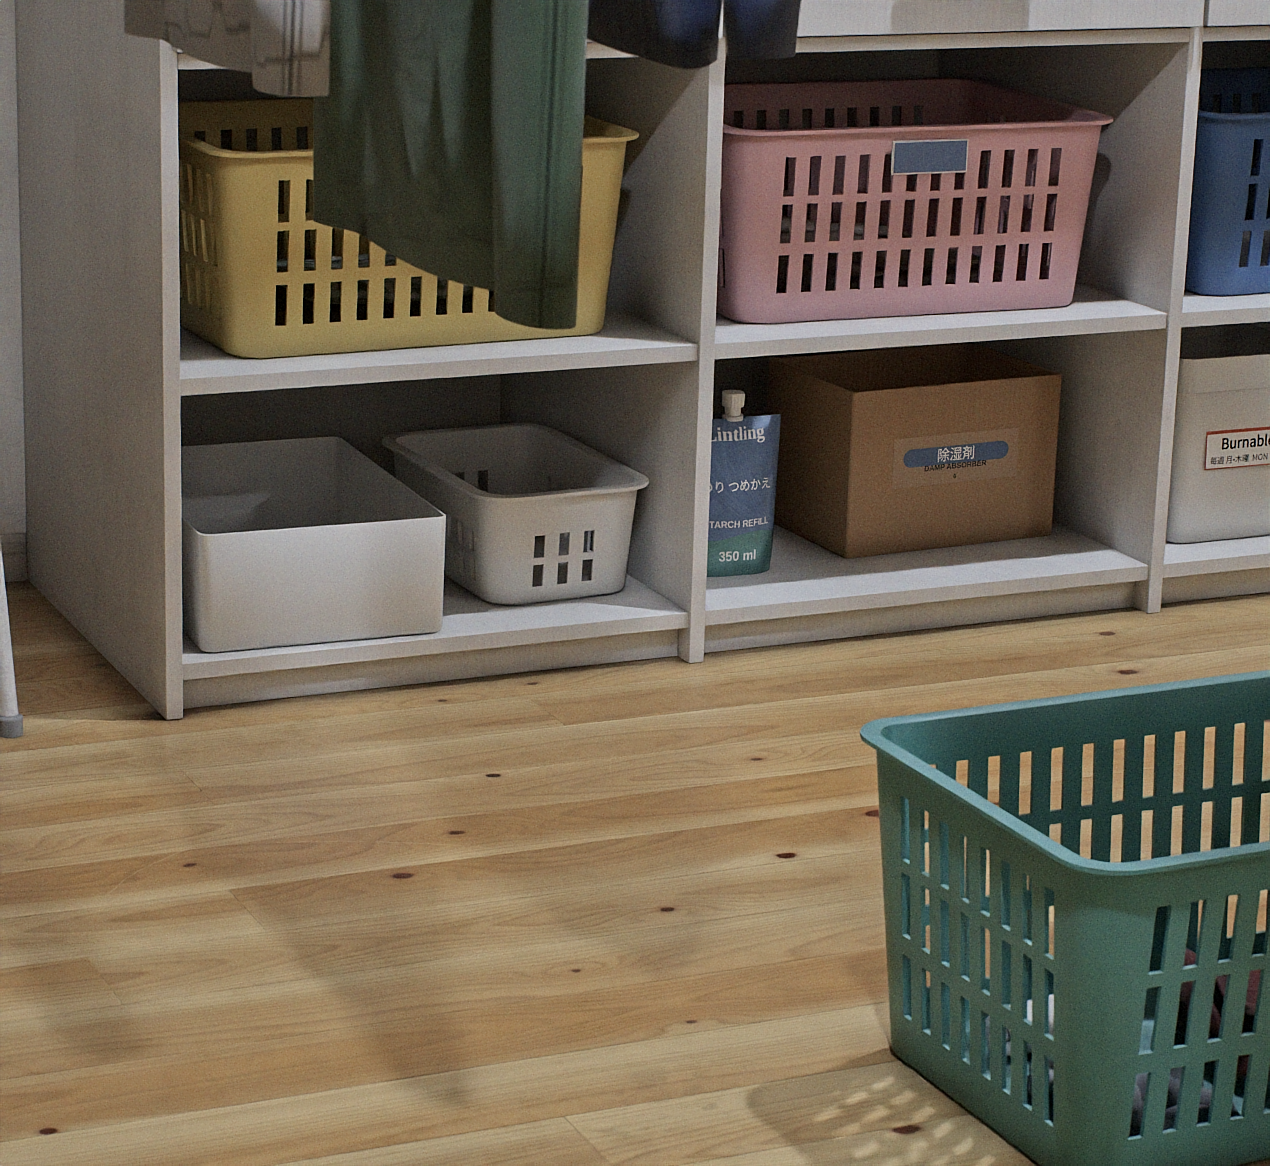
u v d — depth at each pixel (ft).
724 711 11.716
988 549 13.156
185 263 11.754
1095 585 13.021
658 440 12.308
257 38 6.704
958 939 8.495
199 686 11.565
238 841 10.344
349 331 11.579
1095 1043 8.033
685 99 11.846
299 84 6.668
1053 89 13.321
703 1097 8.652
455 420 13.626
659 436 12.297
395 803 10.714
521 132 6.821
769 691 11.950
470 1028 9.029
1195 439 13.174
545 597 12.250
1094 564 12.990
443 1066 8.789
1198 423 13.157
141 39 10.995
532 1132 8.424
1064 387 13.445
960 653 12.461
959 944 8.494
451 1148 8.323
